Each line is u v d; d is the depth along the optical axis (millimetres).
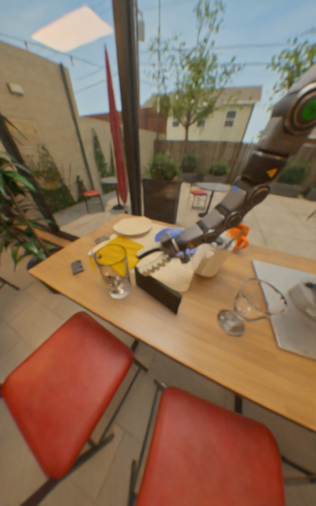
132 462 659
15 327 1216
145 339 296
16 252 1046
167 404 397
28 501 216
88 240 602
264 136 178
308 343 280
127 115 646
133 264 467
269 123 172
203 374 251
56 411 370
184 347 285
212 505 253
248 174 206
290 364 259
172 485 279
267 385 235
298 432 742
